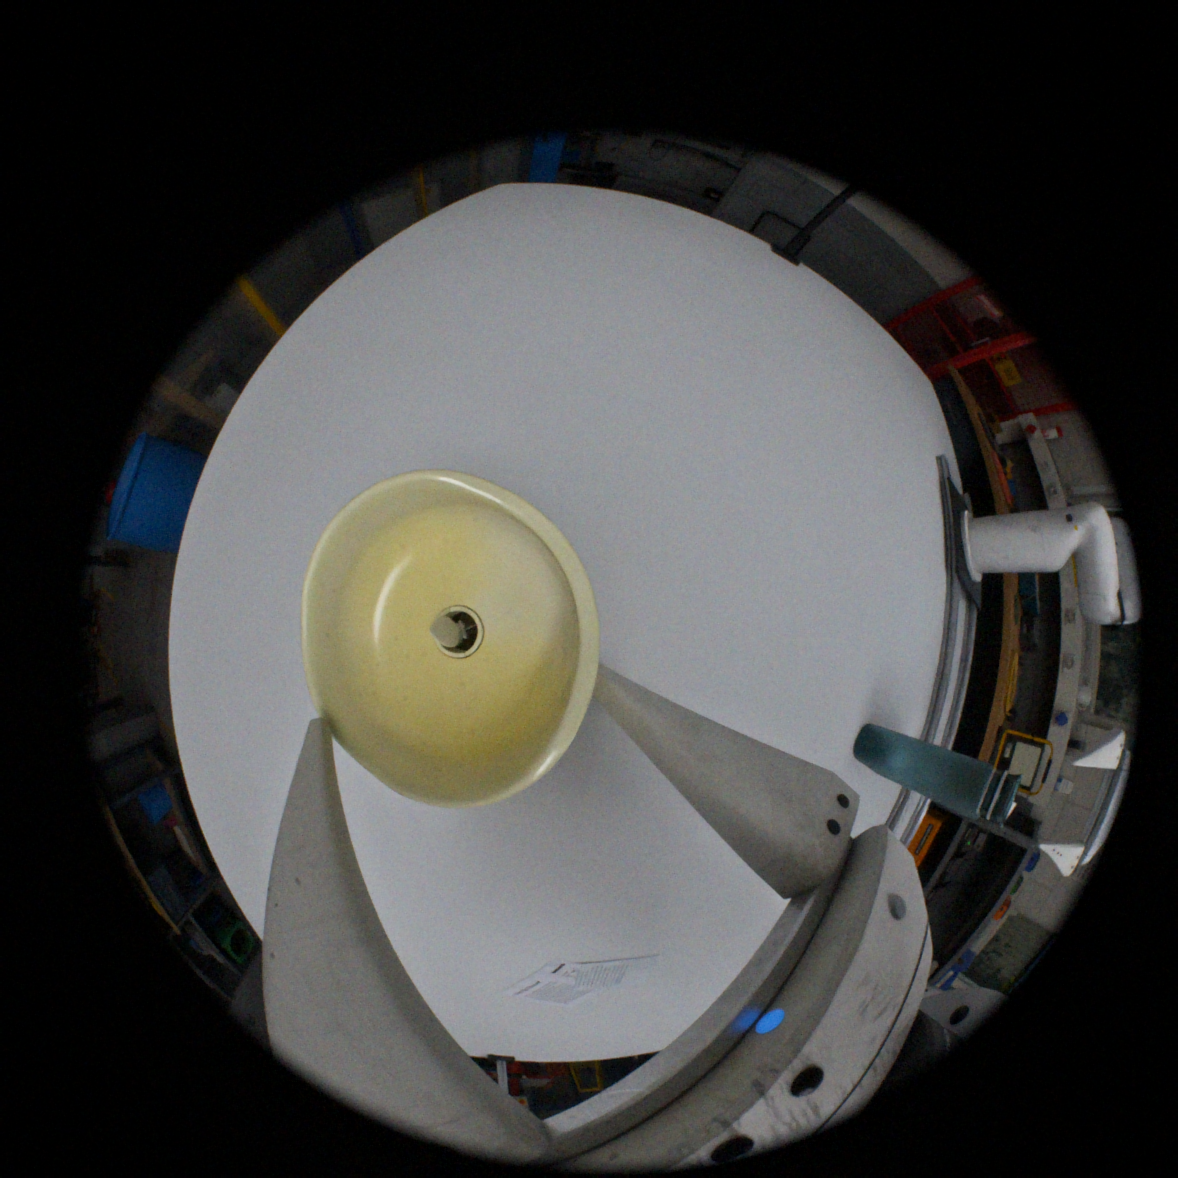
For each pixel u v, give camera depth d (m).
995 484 0.432
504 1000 0.211
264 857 0.140
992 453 0.412
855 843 0.056
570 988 0.223
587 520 0.181
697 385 0.184
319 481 0.137
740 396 0.192
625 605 0.191
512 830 0.191
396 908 0.177
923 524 0.261
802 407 0.206
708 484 0.194
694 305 0.173
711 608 0.203
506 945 0.201
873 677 0.251
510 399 0.161
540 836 0.196
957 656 0.313
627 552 0.188
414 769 0.063
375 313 0.113
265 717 0.143
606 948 0.223
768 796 0.062
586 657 0.071
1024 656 0.589
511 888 0.196
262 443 0.112
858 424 0.224
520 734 0.079
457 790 0.060
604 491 0.181
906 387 0.254
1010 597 0.451
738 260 0.171
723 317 0.180
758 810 0.059
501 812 0.188
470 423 0.158
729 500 0.198
